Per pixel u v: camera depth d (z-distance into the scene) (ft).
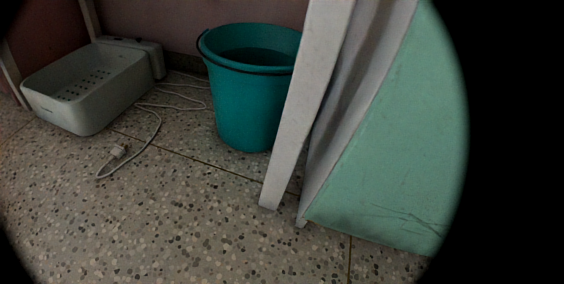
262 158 1.859
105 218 1.426
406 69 0.540
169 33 2.668
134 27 2.804
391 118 0.647
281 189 1.306
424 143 0.647
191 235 1.373
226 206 1.529
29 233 1.286
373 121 0.680
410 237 0.971
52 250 1.230
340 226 1.132
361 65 0.923
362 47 0.976
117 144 1.934
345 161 0.833
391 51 0.604
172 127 2.118
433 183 0.724
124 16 2.743
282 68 1.199
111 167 1.745
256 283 1.175
